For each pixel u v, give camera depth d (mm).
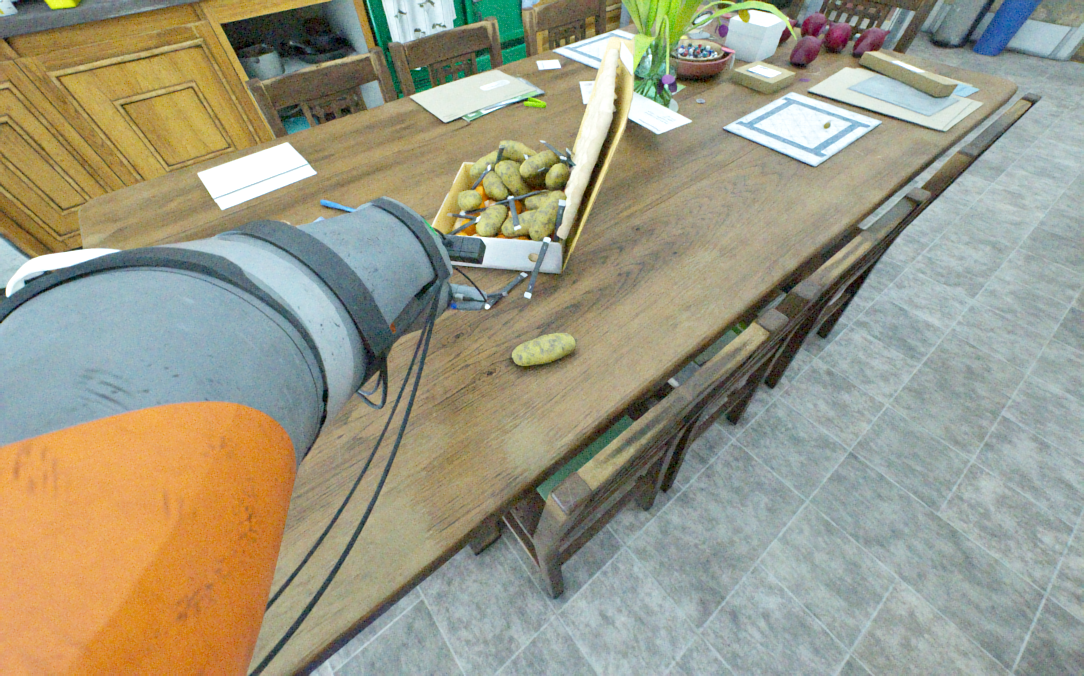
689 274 766
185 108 1800
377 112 1229
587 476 424
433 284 395
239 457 123
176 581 87
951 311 1659
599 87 689
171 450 105
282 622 449
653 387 635
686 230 846
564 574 1125
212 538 100
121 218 930
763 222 855
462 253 560
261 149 1109
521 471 545
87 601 73
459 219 854
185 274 175
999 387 1440
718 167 990
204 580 93
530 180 815
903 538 1156
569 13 1533
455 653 1025
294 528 509
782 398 1438
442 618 1071
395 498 528
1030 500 1208
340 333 240
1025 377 1462
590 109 722
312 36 2146
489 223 737
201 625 89
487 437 576
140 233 893
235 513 111
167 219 922
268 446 142
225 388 137
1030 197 2109
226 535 105
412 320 311
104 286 158
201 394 126
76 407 100
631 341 674
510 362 655
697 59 1259
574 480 415
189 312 155
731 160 1008
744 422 1386
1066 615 1037
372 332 269
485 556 1158
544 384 628
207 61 1754
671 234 839
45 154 1622
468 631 1052
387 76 1272
